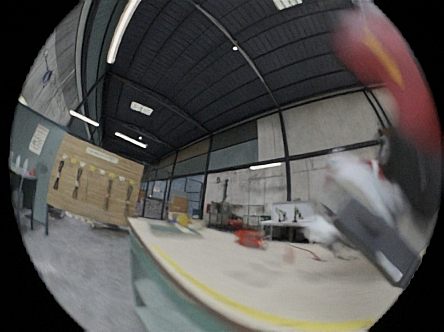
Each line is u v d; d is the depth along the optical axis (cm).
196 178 866.5
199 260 34.1
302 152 466.5
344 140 353.5
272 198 492.3
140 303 44.4
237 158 686.2
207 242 57.7
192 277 22.6
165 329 19.4
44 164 52.0
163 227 64.8
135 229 50.1
